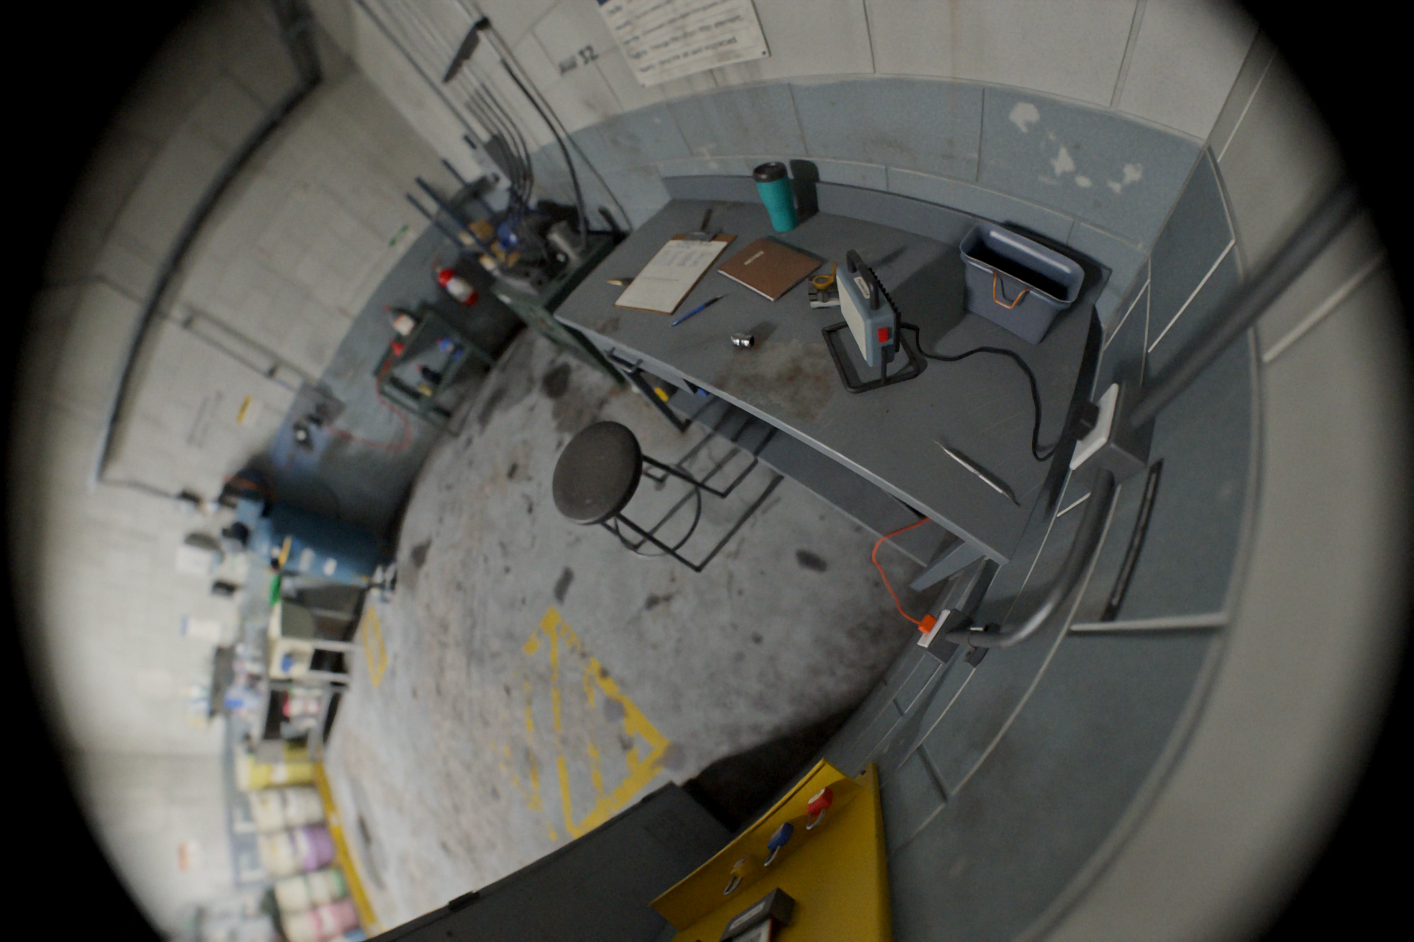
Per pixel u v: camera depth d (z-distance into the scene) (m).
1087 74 0.177
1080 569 0.255
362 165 1.243
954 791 0.244
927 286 0.612
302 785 1.896
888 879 0.203
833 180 0.694
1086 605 0.236
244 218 0.839
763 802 1.084
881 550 1.281
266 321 1.256
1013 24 0.185
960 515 0.470
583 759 1.376
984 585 0.651
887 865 0.224
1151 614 0.141
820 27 0.348
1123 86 0.154
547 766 1.417
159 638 0.940
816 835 0.406
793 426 0.616
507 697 1.631
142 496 0.786
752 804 1.093
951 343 0.557
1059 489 0.472
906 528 1.060
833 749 0.911
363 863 1.586
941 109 0.381
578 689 1.510
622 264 1.009
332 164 1.092
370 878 1.499
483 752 1.566
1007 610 0.442
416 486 2.713
